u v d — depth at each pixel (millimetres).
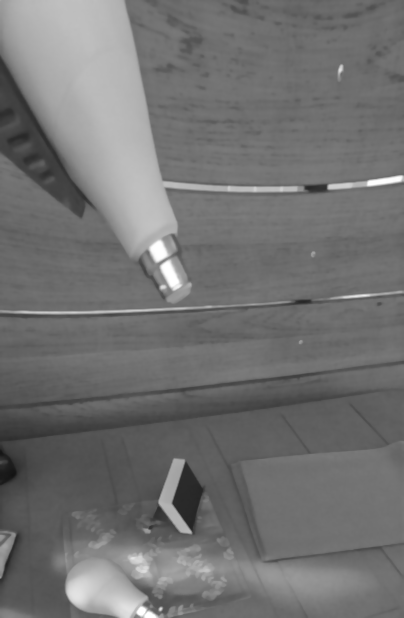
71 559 492
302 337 749
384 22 561
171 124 526
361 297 746
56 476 590
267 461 638
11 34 206
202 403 773
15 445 631
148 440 662
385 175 632
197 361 713
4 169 512
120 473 606
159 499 495
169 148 534
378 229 670
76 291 587
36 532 518
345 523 561
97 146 216
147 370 695
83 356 646
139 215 228
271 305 696
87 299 597
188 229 582
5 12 204
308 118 566
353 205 636
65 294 585
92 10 205
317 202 616
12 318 587
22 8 202
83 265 571
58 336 617
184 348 689
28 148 215
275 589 486
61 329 612
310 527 551
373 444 699
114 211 229
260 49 528
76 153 219
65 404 690
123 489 584
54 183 221
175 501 503
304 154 581
